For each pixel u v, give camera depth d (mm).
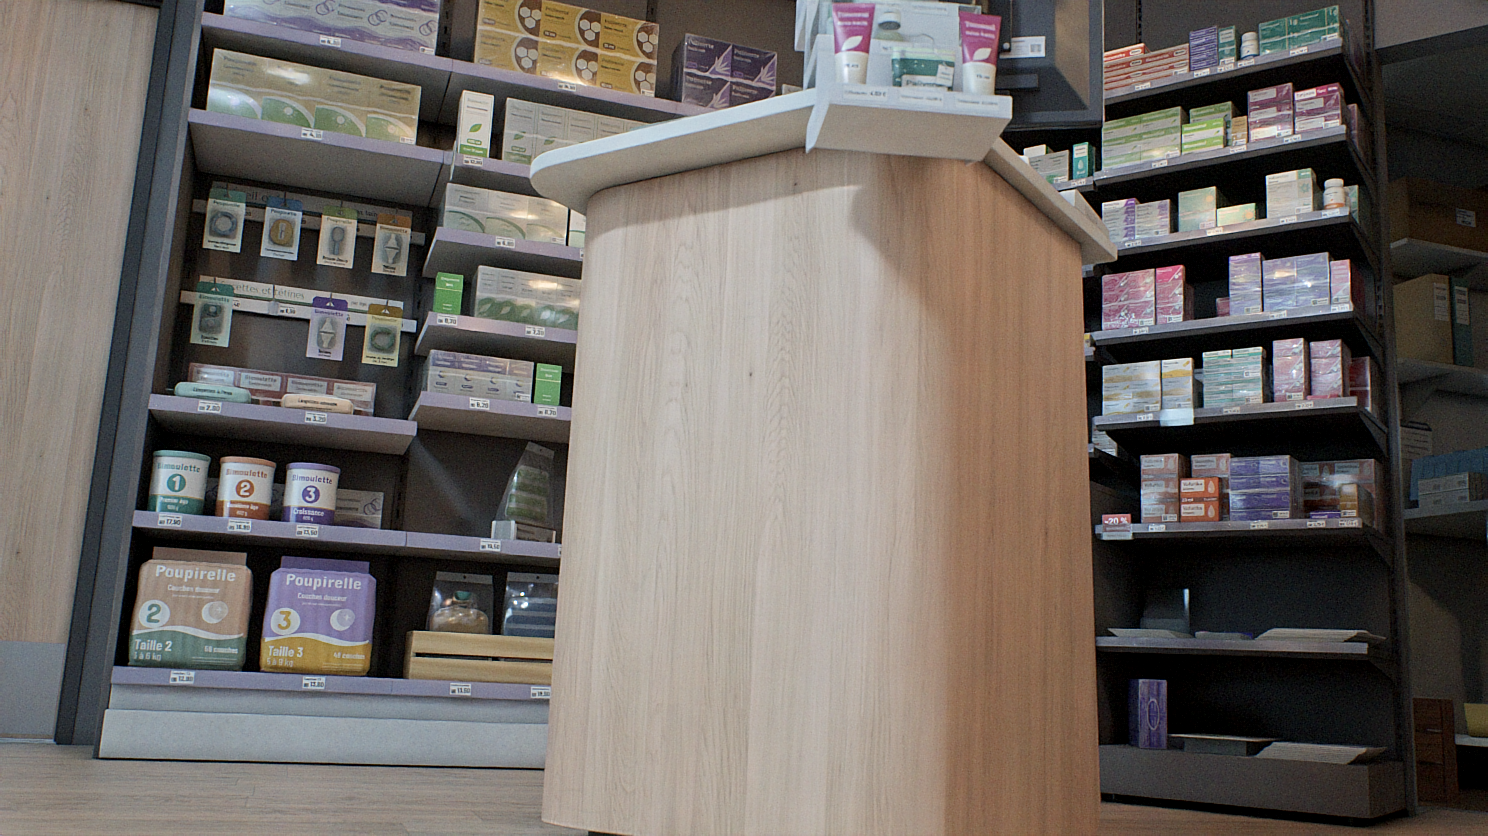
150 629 3043
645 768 1789
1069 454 2074
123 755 2941
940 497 1690
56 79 3597
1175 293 3304
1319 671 3268
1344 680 3231
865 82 1543
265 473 3195
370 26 3447
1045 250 2043
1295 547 3355
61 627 3381
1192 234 3289
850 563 1673
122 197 3603
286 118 3334
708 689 1756
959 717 1668
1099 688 3262
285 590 3151
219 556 3170
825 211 1795
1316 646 2944
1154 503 3239
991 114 1520
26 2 3605
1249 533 3079
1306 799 2859
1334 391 3083
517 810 2338
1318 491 3233
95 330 3524
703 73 3741
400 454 3632
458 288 3406
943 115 1521
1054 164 3574
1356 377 3226
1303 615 3314
